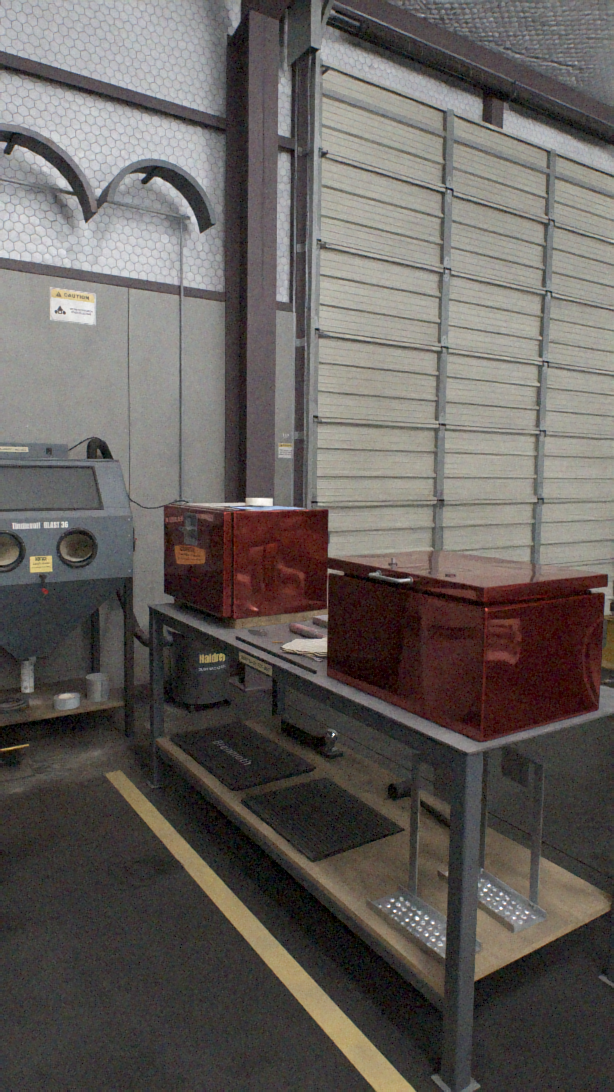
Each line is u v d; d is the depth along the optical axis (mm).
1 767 3296
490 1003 1883
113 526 3582
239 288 4576
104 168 4162
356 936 2151
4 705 3517
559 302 6234
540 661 1654
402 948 1767
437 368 5527
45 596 3477
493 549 6043
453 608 1625
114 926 2182
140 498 4351
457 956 1576
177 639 4101
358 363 5103
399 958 1759
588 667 1755
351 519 5212
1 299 3842
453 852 1575
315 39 4397
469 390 5745
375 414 5252
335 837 2269
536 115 6036
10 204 3909
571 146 6302
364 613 1905
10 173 3895
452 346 5555
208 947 2092
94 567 3548
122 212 4239
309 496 4872
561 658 1695
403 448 5389
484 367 5814
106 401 4191
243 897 2340
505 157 5697
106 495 3625
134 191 4267
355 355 5116
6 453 3583
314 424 4924
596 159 6496
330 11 4635
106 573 3583
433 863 2154
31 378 3957
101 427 4188
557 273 6170
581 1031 1791
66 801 2996
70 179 3925
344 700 1911
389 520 5401
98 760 3422
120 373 4222
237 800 2549
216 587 2669
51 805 2958
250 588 2670
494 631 1562
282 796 2550
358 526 5229
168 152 4359
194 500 4543
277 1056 1703
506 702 1602
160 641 3099
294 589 2775
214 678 4125
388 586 1822
